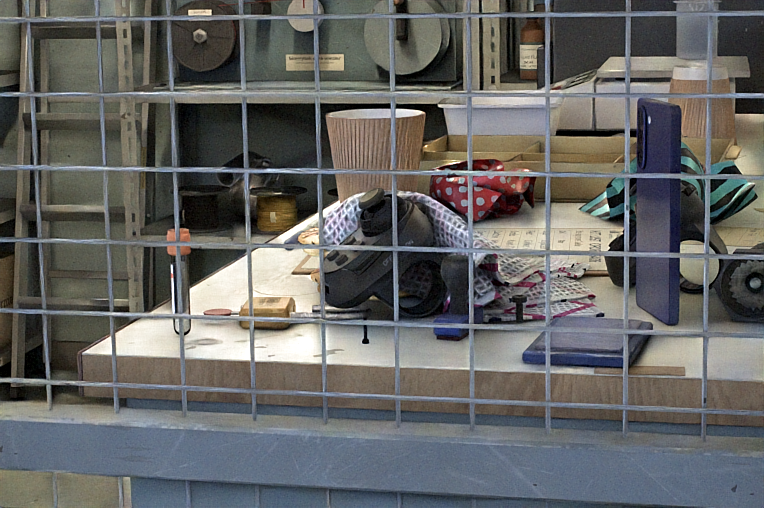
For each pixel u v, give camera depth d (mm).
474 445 1086
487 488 1089
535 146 2064
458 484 1093
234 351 1198
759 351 1168
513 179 1770
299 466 1116
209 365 1181
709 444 1064
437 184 1745
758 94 1020
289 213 4184
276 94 1090
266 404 1177
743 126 2559
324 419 1126
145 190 4404
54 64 4642
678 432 1117
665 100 2398
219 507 1204
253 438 1120
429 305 1300
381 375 1153
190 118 4565
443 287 1296
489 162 1762
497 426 1113
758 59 2798
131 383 1197
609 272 1380
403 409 1154
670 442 1070
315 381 1165
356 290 1253
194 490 1206
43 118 4452
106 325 4750
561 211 1788
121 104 4136
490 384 1136
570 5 2853
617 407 1075
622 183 1675
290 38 4200
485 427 1111
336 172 1090
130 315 1141
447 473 1093
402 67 4060
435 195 1754
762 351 1168
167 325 1284
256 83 4172
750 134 2453
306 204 4549
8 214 4514
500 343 1207
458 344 1206
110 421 1145
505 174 1065
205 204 4220
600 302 1336
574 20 2856
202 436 1128
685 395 1107
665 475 1060
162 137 4609
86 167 1129
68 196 4705
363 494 1176
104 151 1128
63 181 4700
